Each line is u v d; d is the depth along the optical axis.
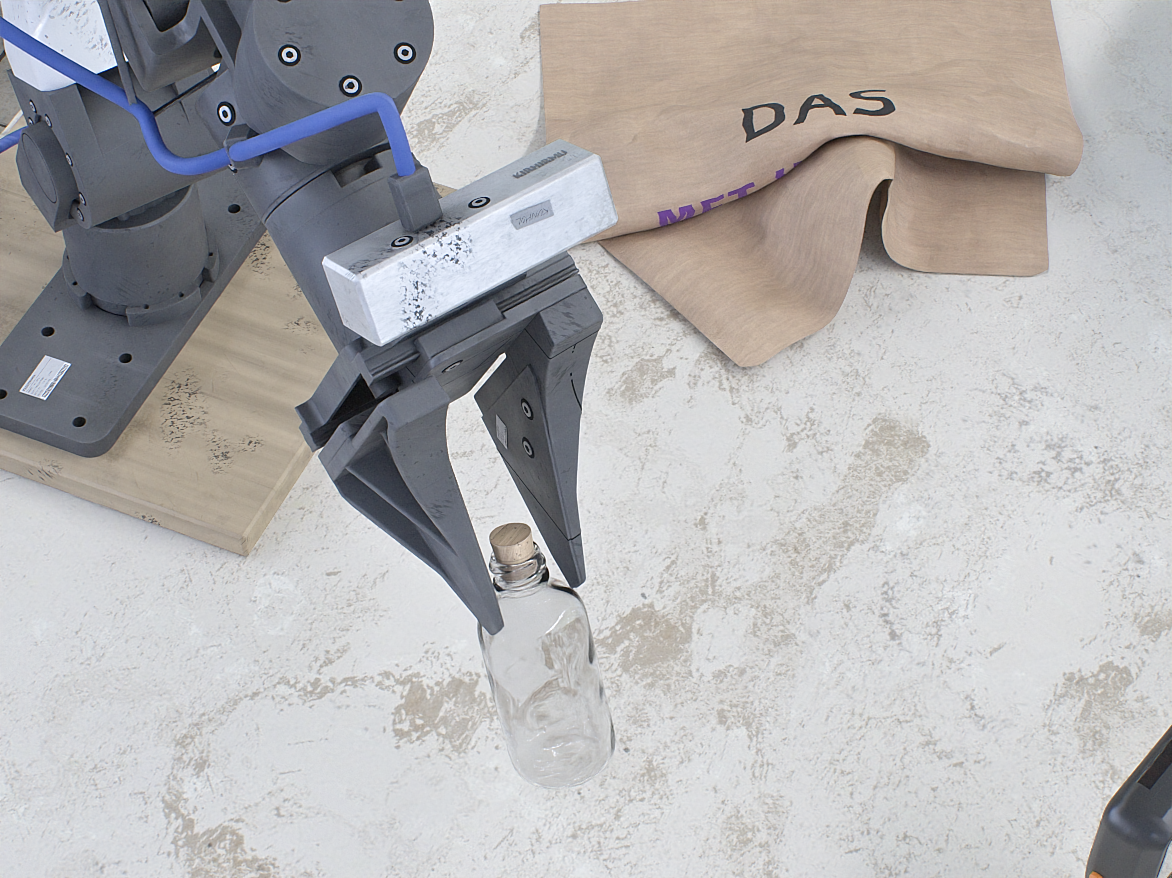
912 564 1.176
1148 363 1.245
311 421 0.953
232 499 1.187
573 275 0.910
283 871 1.088
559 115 1.346
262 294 1.263
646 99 1.352
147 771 1.118
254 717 1.134
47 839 1.099
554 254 0.858
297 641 1.158
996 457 1.213
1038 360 1.248
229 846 1.095
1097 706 1.129
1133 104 1.351
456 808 1.104
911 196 1.308
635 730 1.126
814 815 1.099
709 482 1.207
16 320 1.256
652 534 1.189
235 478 1.195
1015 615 1.159
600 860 1.088
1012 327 1.261
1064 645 1.148
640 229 1.293
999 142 1.286
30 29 1.118
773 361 1.250
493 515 1.198
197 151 1.155
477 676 1.144
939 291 1.275
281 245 0.930
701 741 1.122
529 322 0.906
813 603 1.165
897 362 1.249
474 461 1.217
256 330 1.249
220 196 1.289
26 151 1.165
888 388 1.239
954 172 1.320
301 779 1.114
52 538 1.195
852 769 1.112
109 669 1.150
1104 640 1.150
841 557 1.180
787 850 1.089
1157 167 1.323
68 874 1.089
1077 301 1.270
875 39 1.364
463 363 0.911
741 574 1.175
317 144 0.880
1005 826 1.094
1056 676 1.139
